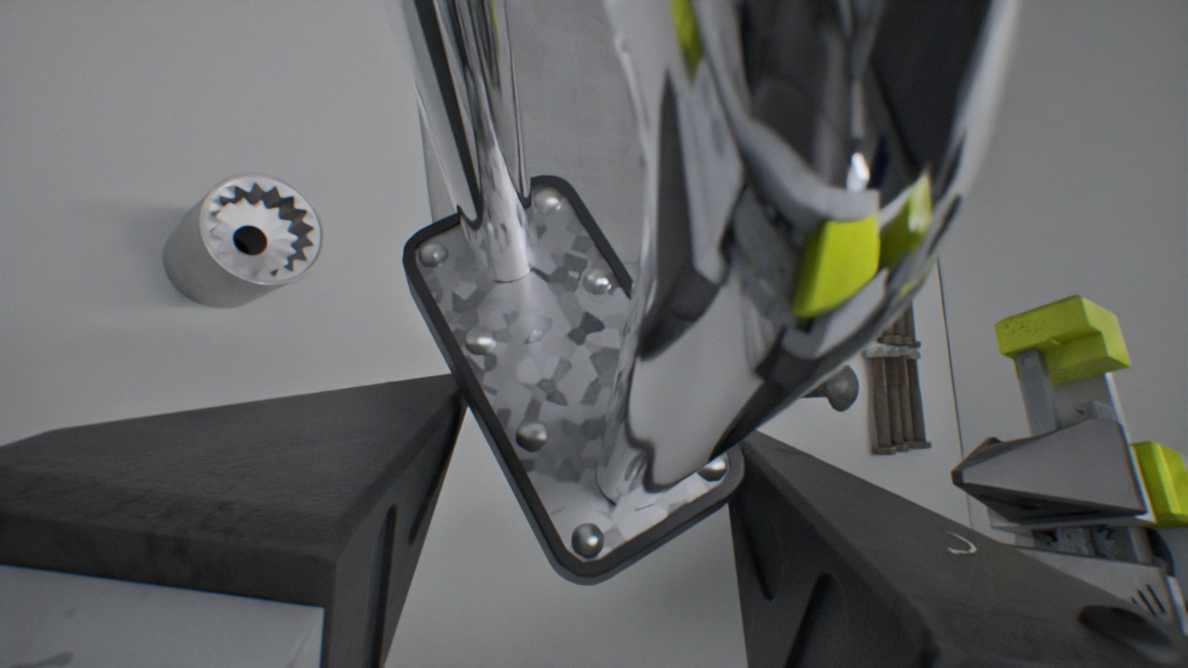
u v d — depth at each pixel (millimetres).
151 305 193
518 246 82
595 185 323
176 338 196
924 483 548
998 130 593
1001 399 589
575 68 323
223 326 205
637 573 313
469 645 249
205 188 206
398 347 243
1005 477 171
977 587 55
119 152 192
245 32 220
